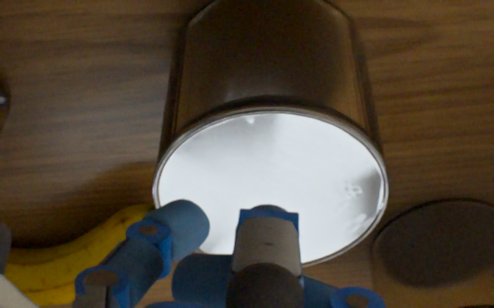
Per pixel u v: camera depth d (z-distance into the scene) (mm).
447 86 396
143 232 260
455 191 452
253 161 304
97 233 448
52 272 462
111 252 251
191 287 239
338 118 289
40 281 465
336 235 336
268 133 293
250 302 164
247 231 200
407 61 385
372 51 381
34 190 455
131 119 414
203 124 290
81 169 441
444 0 359
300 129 292
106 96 403
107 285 229
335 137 294
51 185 451
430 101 403
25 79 395
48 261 465
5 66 388
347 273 509
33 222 475
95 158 435
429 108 406
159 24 370
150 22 369
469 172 441
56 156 434
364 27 370
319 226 331
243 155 302
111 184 450
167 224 266
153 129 419
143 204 449
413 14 365
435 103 404
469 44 376
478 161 434
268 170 307
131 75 393
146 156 433
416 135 420
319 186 314
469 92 398
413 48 379
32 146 429
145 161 436
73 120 415
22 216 472
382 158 302
